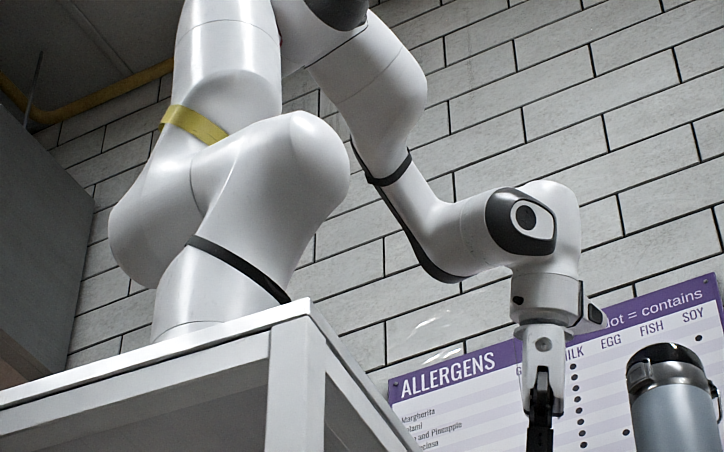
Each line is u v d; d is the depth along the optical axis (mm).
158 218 1276
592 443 2056
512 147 2579
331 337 913
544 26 2757
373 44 1601
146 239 1283
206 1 1410
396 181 1736
